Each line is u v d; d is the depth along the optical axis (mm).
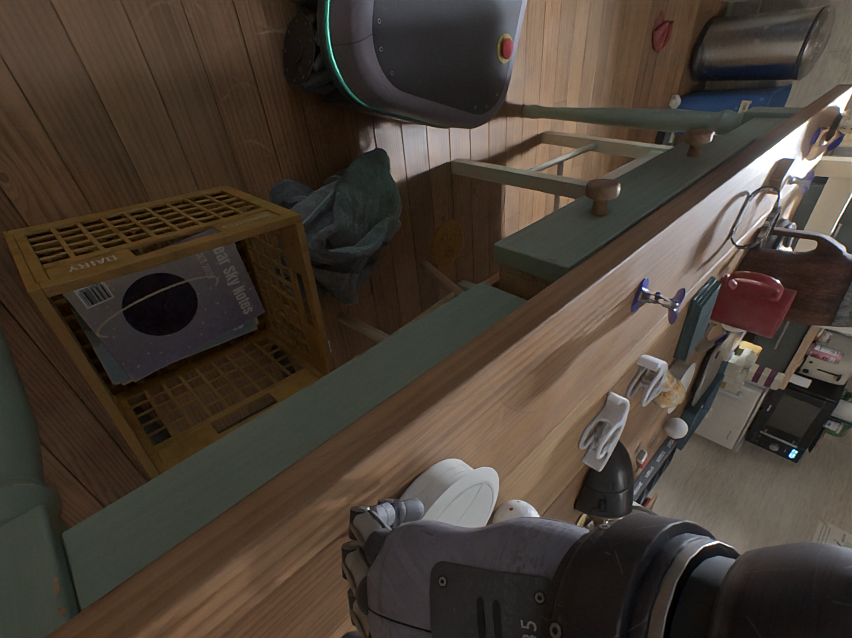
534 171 1060
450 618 129
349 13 628
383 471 239
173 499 265
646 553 97
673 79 1966
